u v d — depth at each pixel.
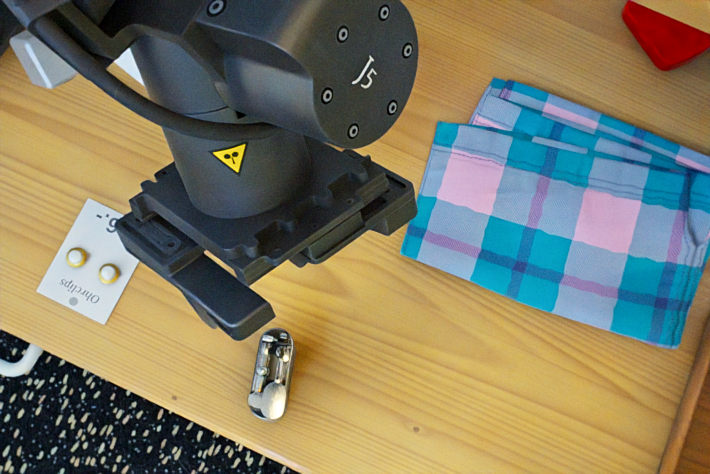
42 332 0.719
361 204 0.483
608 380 0.711
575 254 0.719
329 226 0.476
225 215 0.484
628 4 0.746
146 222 0.526
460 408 0.708
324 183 0.488
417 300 0.722
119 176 0.741
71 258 0.721
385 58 0.401
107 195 0.738
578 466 0.700
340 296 0.723
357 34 0.386
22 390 1.608
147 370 0.714
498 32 0.760
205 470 1.583
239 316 0.471
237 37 0.379
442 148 0.739
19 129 0.748
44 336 0.719
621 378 0.711
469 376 0.712
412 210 0.506
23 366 0.861
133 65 0.503
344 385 0.711
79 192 0.738
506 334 0.717
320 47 0.374
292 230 0.476
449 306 0.721
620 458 0.701
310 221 0.479
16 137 0.747
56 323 0.721
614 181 0.729
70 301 0.722
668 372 0.711
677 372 0.711
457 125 0.741
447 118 0.747
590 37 0.758
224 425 0.707
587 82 0.752
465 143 0.736
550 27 0.760
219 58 0.402
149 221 0.526
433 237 0.719
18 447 1.591
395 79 0.409
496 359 0.714
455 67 0.755
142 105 0.387
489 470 0.700
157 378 0.713
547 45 0.757
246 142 0.459
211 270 0.498
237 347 0.717
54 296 0.723
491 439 0.704
